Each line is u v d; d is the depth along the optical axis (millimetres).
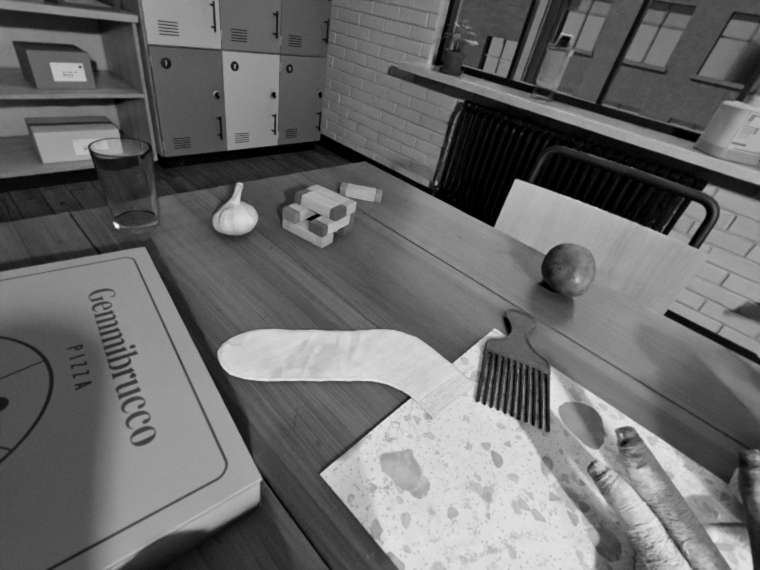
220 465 248
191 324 394
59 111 2200
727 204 1595
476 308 502
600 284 611
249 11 2191
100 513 216
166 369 299
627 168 818
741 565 292
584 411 389
